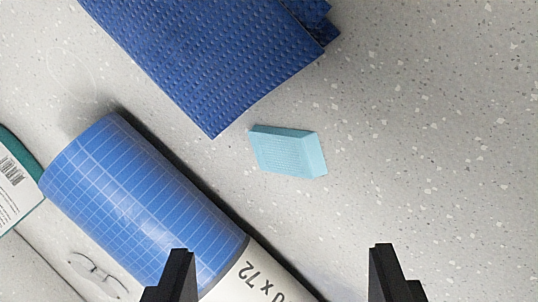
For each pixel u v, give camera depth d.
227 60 0.303
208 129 0.341
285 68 0.284
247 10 0.275
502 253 0.303
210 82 0.320
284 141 0.326
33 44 0.409
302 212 0.368
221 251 0.371
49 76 0.424
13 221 0.501
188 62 0.319
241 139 0.355
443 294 0.347
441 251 0.325
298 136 0.320
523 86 0.241
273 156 0.338
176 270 0.183
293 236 0.389
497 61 0.240
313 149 0.323
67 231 0.582
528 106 0.245
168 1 0.298
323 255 0.385
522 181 0.270
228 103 0.321
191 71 0.322
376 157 0.307
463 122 0.267
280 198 0.371
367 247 0.356
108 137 0.366
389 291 0.170
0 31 0.421
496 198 0.283
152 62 0.332
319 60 0.287
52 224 0.591
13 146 0.504
